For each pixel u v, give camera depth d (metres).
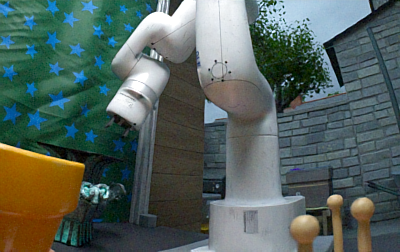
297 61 4.177
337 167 2.586
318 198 2.033
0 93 0.370
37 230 0.101
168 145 0.968
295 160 2.984
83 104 0.515
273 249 0.197
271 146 0.306
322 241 0.229
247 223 0.224
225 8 0.355
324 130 3.015
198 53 0.339
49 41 0.520
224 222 0.238
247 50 0.312
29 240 0.094
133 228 0.386
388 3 3.333
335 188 2.428
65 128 0.451
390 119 2.501
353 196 2.238
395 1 3.312
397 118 1.254
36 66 0.467
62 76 0.509
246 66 0.299
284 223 0.221
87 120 0.512
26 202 0.098
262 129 0.320
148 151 0.552
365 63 3.154
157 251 0.263
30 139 0.401
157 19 0.515
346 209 2.118
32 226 0.099
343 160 2.597
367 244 0.070
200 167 1.070
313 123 3.159
